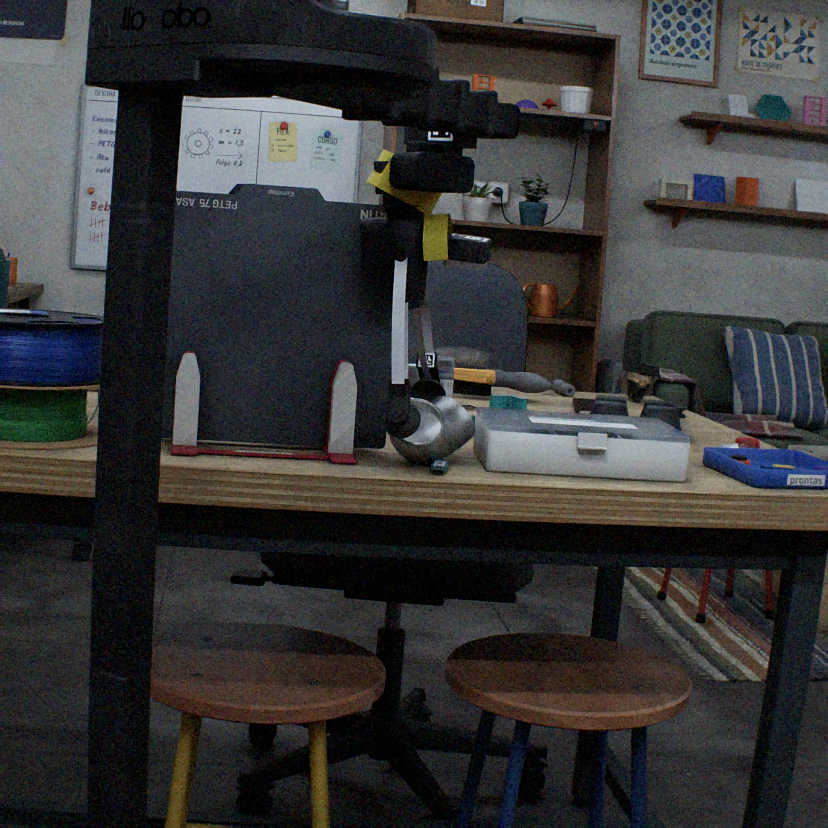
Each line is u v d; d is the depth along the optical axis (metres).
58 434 1.349
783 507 1.348
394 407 1.321
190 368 1.365
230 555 3.878
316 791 1.489
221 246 1.400
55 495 1.337
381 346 1.434
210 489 1.295
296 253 1.412
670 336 4.672
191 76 0.876
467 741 2.258
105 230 4.738
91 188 4.701
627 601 3.633
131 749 0.969
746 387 4.480
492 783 2.307
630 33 4.856
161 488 1.290
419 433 1.447
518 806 2.208
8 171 4.707
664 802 2.243
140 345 0.937
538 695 1.505
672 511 1.338
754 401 4.446
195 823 1.688
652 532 1.395
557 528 1.385
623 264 4.930
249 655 1.585
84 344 1.343
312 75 0.889
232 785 2.222
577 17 4.834
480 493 1.318
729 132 4.922
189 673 1.500
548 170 4.875
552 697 1.500
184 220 1.392
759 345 4.553
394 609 2.232
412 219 1.350
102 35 0.922
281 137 4.763
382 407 1.440
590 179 4.798
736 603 3.646
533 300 4.700
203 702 1.418
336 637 1.686
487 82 4.664
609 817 2.173
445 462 1.371
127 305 0.936
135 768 0.975
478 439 1.468
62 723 2.435
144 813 0.989
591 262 4.719
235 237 1.402
